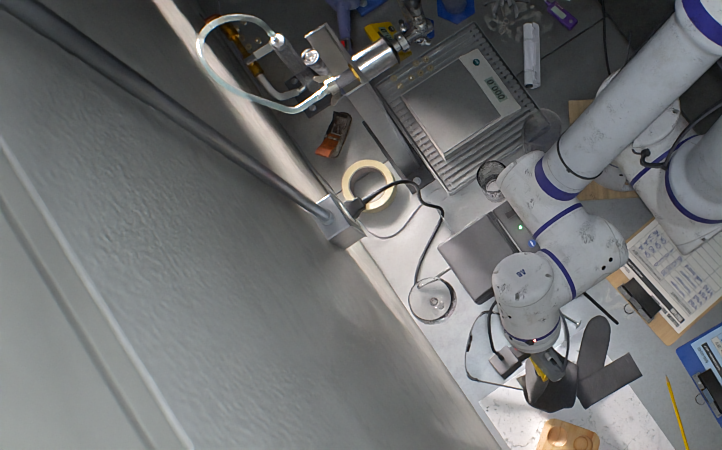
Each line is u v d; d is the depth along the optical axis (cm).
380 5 183.3
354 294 120.4
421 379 127.5
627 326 171.4
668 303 171.8
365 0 182.1
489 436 162.6
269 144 140.6
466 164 174.9
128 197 56.1
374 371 96.7
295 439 55.7
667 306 171.7
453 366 169.9
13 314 34.3
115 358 40.1
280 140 159.1
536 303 127.9
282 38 153.8
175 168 72.6
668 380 168.9
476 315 171.7
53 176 46.6
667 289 172.3
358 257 153.6
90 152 54.9
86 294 41.7
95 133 58.4
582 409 168.1
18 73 52.0
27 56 55.6
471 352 170.4
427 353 156.4
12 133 45.2
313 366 72.5
